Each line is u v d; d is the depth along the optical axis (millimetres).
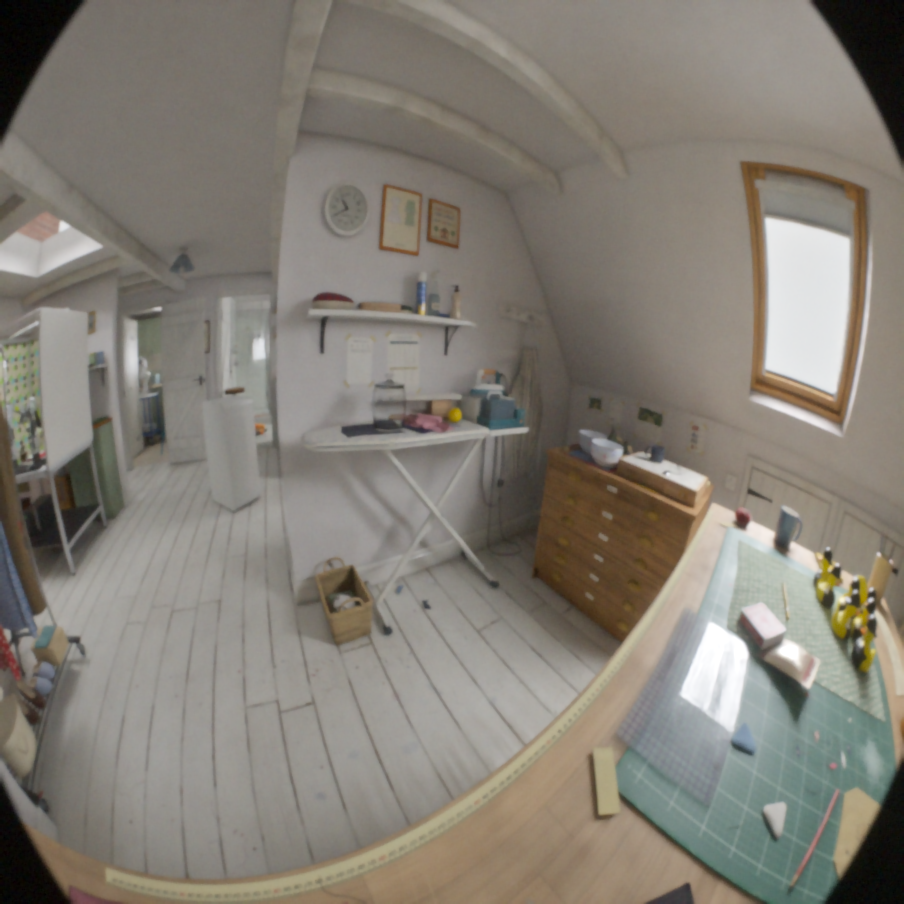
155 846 280
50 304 970
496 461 2374
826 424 747
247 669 1195
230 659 1208
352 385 1642
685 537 1163
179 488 2783
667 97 606
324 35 565
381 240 1514
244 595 1649
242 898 83
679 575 503
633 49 480
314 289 1403
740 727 189
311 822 685
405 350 1770
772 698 194
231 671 1149
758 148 473
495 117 1105
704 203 902
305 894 111
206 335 3435
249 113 837
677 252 1209
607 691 308
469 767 976
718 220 888
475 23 562
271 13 382
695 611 405
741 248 854
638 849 135
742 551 543
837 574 242
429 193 1602
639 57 500
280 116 807
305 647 1423
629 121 854
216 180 1261
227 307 4017
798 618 286
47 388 763
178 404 3311
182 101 532
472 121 1145
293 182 1181
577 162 1325
